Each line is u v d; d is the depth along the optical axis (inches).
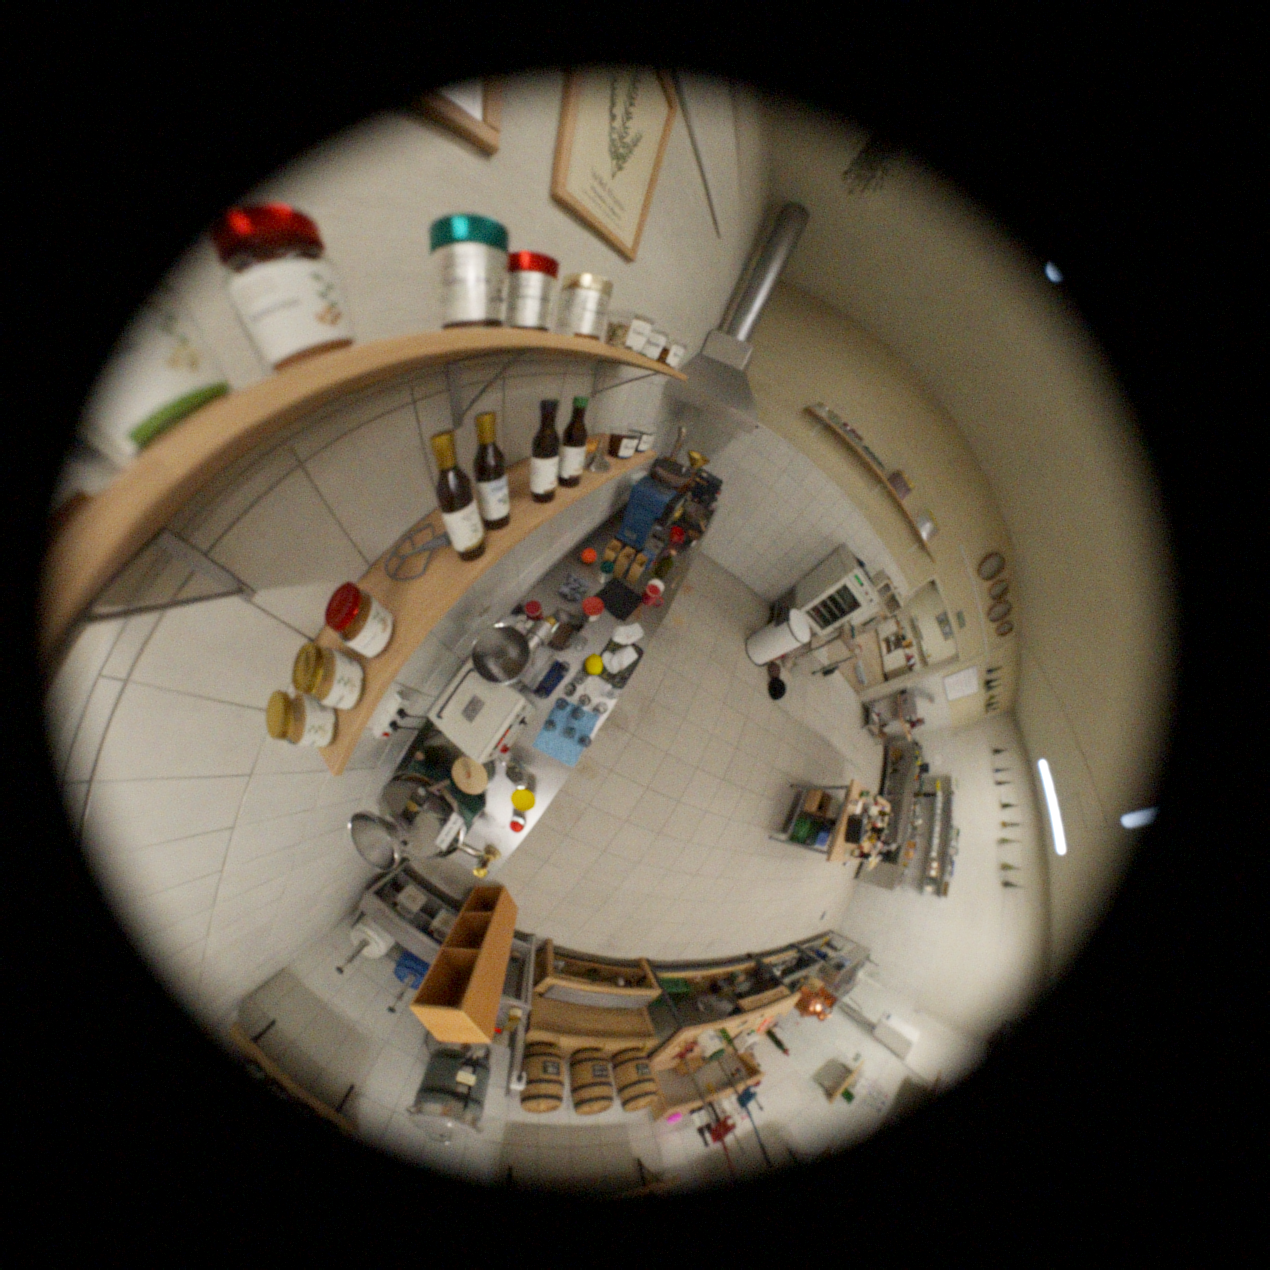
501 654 25.11
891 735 87.42
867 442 23.70
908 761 58.90
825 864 43.63
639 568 45.68
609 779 59.68
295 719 3.56
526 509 15.57
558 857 44.92
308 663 4.14
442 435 5.43
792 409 34.25
